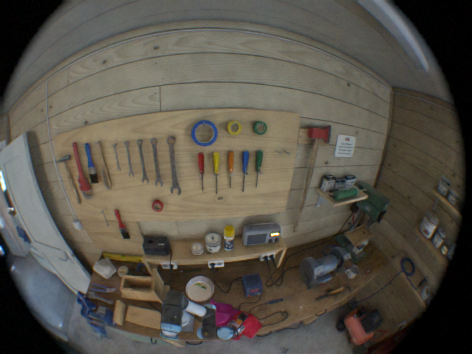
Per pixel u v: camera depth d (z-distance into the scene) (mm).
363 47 422
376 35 256
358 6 159
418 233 461
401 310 372
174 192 815
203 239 1013
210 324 498
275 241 936
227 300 817
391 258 792
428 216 403
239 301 809
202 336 447
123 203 796
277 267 1035
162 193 807
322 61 645
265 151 795
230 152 741
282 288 874
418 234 457
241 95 694
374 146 940
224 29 535
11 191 378
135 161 714
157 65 573
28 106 378
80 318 756
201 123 658
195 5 363
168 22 471
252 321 662
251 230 918
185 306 482
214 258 874
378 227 1049
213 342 1019
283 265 1046
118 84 568
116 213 777
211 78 642
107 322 470
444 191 271
